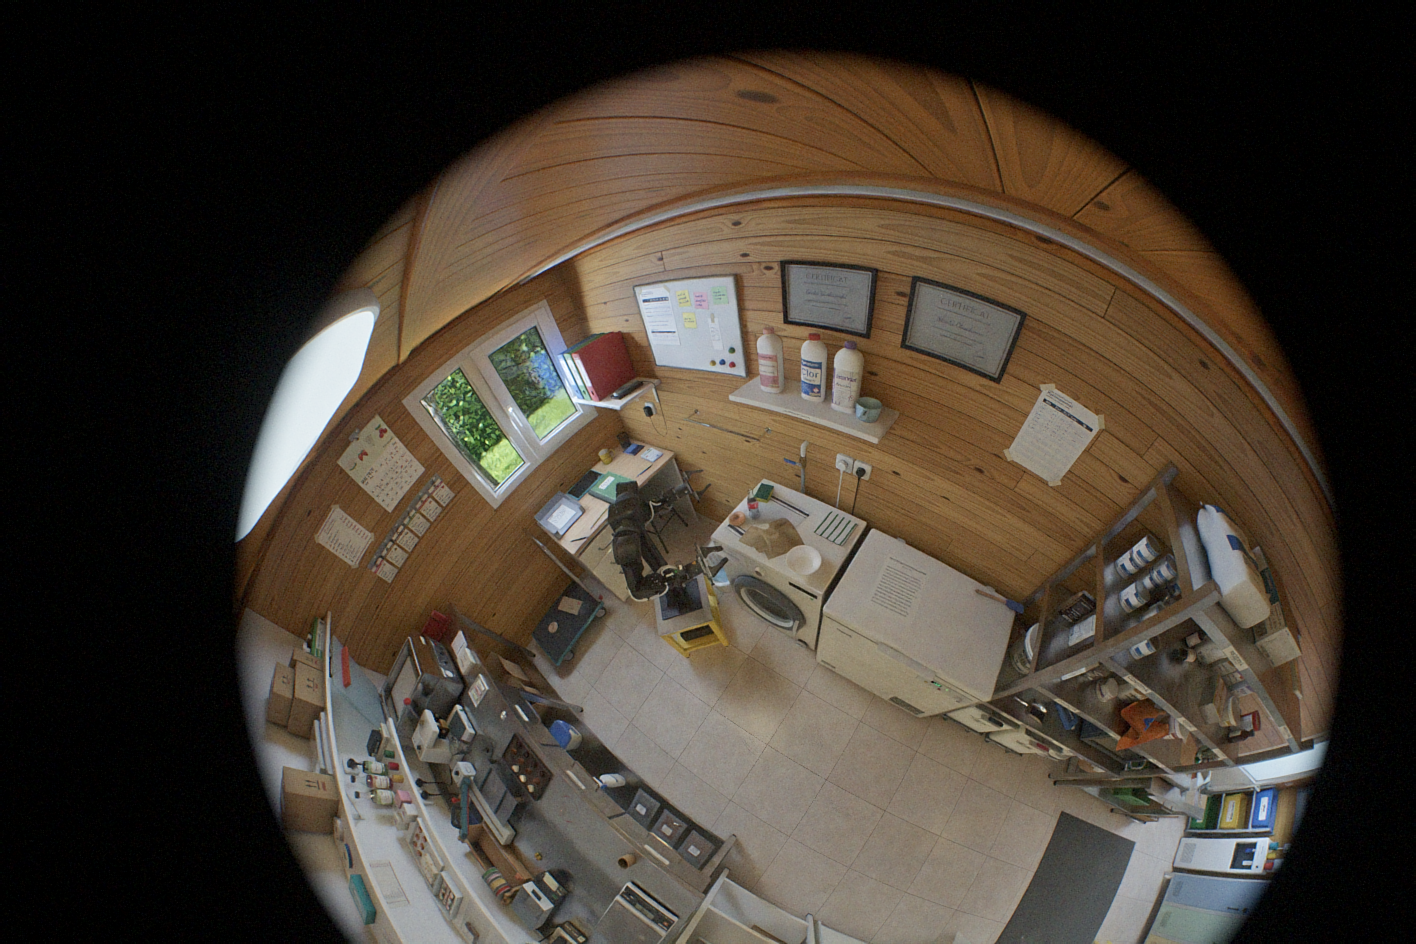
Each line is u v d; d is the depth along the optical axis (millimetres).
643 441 2017
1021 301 438
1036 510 921
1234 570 251
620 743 1807
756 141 91
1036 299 409
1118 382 422
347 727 457
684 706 1921
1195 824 923
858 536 1417
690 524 2561
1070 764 1585
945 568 1331
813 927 1278
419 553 1008
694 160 118
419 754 700
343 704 493
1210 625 298
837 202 409
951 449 961
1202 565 350
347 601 620
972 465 960
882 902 1337
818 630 1737
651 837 972
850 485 1403
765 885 1422
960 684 1114
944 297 545
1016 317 480
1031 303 426
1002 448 834
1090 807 1408
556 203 113
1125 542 731
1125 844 1178
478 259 145
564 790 904
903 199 329
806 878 1439
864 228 464
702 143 82
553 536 1647
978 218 305
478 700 1038
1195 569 345
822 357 821
